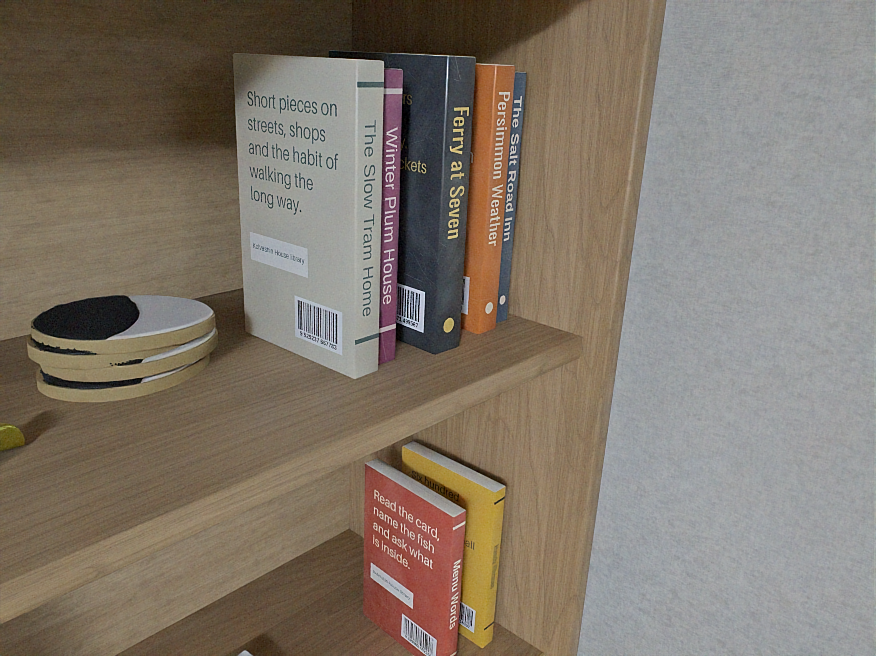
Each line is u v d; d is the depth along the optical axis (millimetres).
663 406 767
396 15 578
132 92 496
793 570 713
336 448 372
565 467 566
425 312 479
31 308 485
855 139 597
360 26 606
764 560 731
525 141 525
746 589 751
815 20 597
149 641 618
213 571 657
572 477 564
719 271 696
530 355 490
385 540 609
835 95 600
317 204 427
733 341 702
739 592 757
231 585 677
